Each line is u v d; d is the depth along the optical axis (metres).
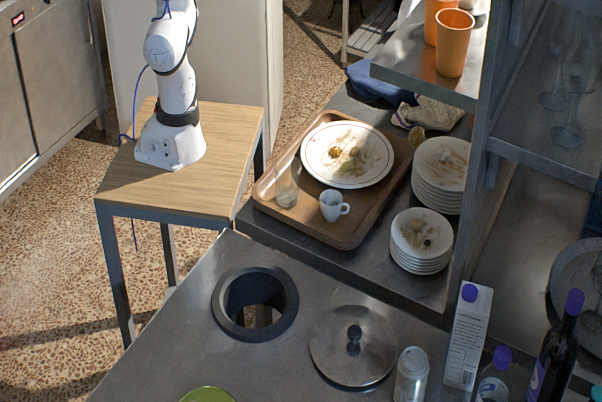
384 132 1.993
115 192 1.932
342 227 1.748
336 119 2.059
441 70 1.373
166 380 1.452
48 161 3.478
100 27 4.137
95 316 2.758
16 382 2.521
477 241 1.634
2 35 2.768
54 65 3.104
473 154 1.328
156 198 1.912
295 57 4.150
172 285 2.685
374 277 1.656
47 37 3.015
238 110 2.204
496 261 1.685
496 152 1.349
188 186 1.946
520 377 1.441
